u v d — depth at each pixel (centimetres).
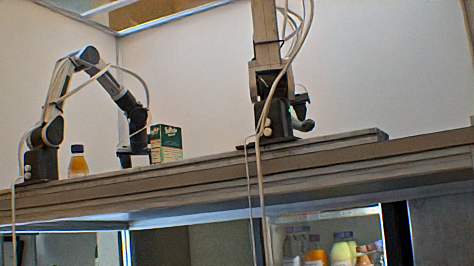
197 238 310.9
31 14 206.9
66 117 216.6
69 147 215.6
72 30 227.4
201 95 230.0
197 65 232.8
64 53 221.0
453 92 183.6
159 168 119.2
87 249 347.2
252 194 108.0
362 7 202.5
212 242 306.2
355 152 98.6
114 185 122.7
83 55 154.3
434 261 191.6
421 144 93.4
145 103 242.9
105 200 124.6
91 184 127.4
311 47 210.0
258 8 115.5
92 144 228.2
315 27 210.3
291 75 112.6
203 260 307.4
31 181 135.5
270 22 115.0
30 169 137.6
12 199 130.2
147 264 275.3
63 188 131.4
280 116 108.4
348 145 100.6
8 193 141.2
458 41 184.7
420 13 192.1
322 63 207.2
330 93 204.3
